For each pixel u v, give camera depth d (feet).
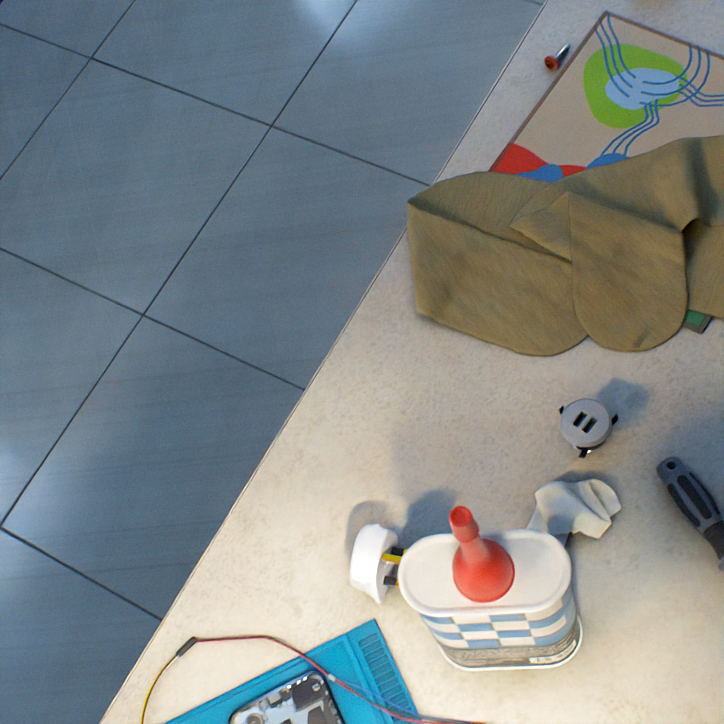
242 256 6.589
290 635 3.002
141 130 7.086
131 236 6.779
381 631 2.965
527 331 3.226
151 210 6.830
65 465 6.243
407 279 3.368
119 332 6.526
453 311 3.289
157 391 6.329
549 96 3.532
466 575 2.324
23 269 6.817
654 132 3.416
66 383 6.451
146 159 6.990
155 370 6.384
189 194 6.829
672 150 3.347
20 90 7.389
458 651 2.718
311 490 3.154
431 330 3.288
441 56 6.917
